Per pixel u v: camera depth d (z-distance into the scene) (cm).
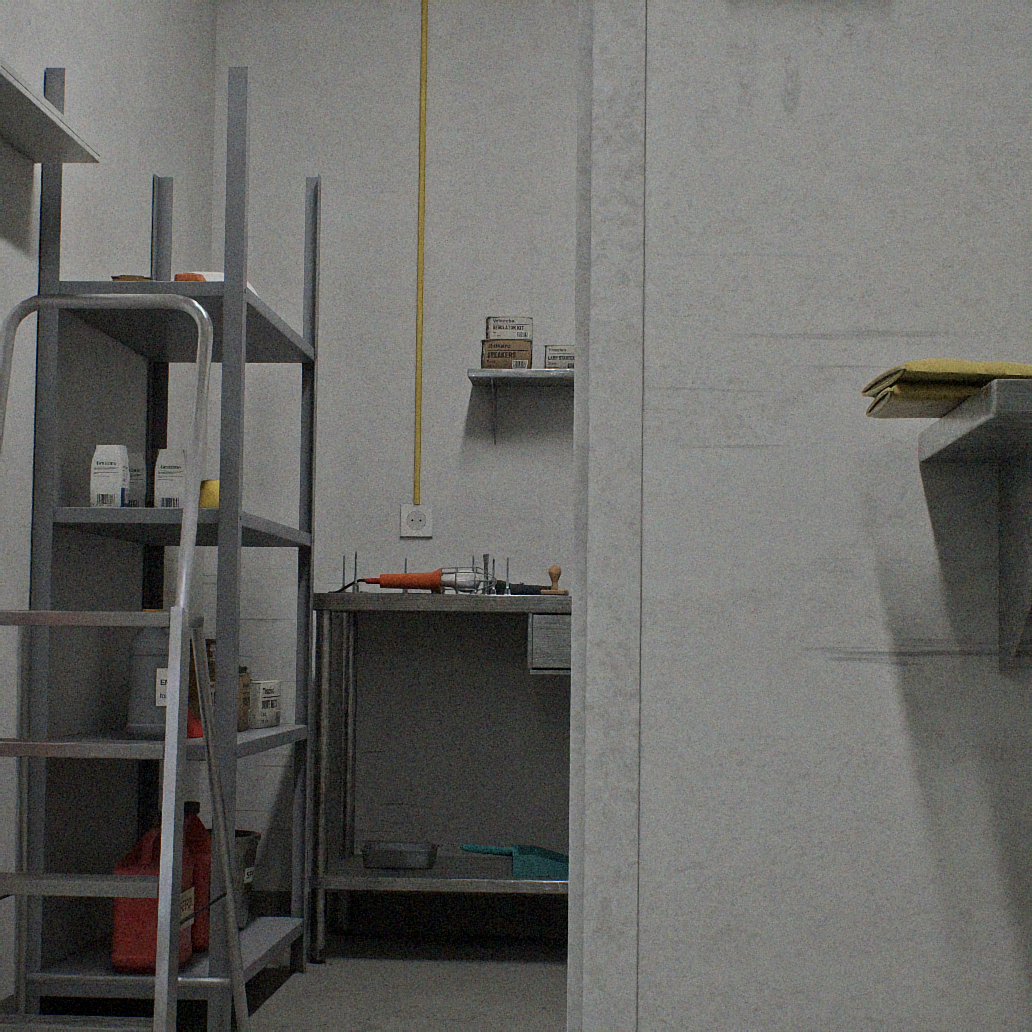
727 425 146.0
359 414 513.9
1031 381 115.0
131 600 439.5
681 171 147.3
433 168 516.8
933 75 146.6
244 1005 339.6
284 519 513.4
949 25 146.8
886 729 143.9
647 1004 143.7
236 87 368.4
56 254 368.5
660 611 145.4
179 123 481.3
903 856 143.3
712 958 143.6
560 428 510.5
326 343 515.6
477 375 494.4
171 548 477.2
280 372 515.9
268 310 393.3
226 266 366.4
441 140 517.1
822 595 144.8
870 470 145.1
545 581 508.3
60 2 381.1
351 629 504.4
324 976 439.0
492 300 513.7
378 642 510.0
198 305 322.1
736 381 146.1
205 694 326.9
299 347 430.3
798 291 146.2
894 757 143.7
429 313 514.5
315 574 512.0
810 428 145.6
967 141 146.2
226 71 521.8
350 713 503.1
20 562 359.5
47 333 367.7
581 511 149.9
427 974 443.4
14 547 355.9
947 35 146.8
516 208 514.8
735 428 145.9
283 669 511.0
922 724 143.7
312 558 448.4
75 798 396.6
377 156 517.9
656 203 147.3
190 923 380.0
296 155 519.2
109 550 420.6
